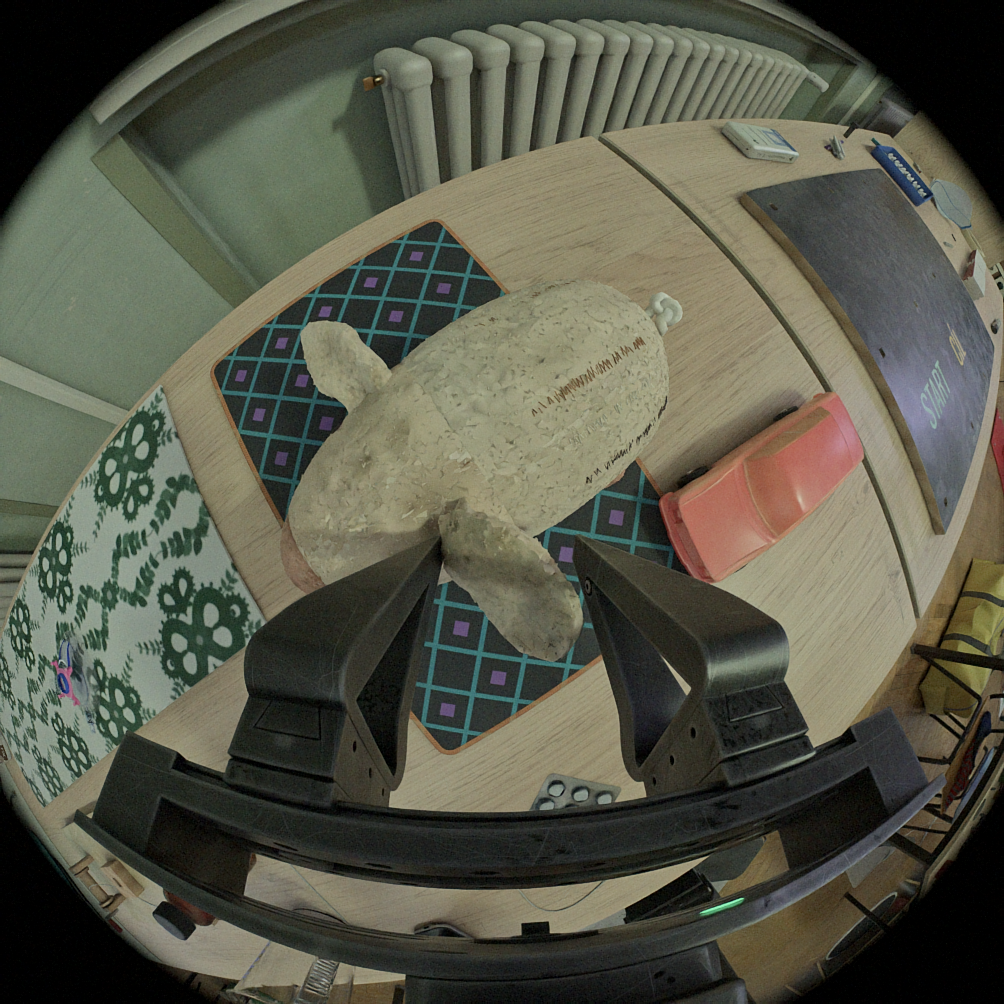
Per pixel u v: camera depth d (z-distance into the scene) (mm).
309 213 542
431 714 229
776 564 249
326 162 459
